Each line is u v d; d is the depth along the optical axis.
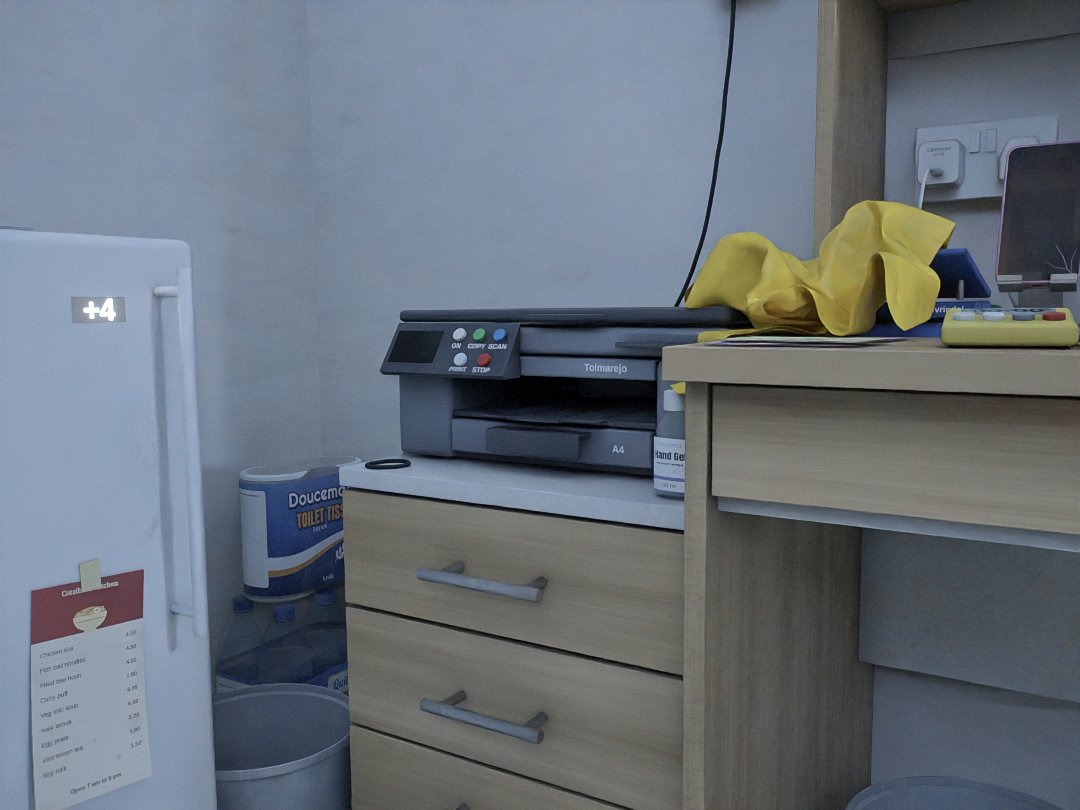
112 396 0.837
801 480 0.667
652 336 0.888
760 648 0.827
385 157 1.588
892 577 1.105
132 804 0.873
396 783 1.004
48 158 1.277
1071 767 1.109
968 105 1.105
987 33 1.074
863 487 0.644
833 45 0.948
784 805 0.909
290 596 1.462
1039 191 0.940
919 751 1.202
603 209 1.375
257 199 1.580
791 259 0.865
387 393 1.633
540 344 0.956
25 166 1.251
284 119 1.621
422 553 0.955
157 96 1.412
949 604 1.074
